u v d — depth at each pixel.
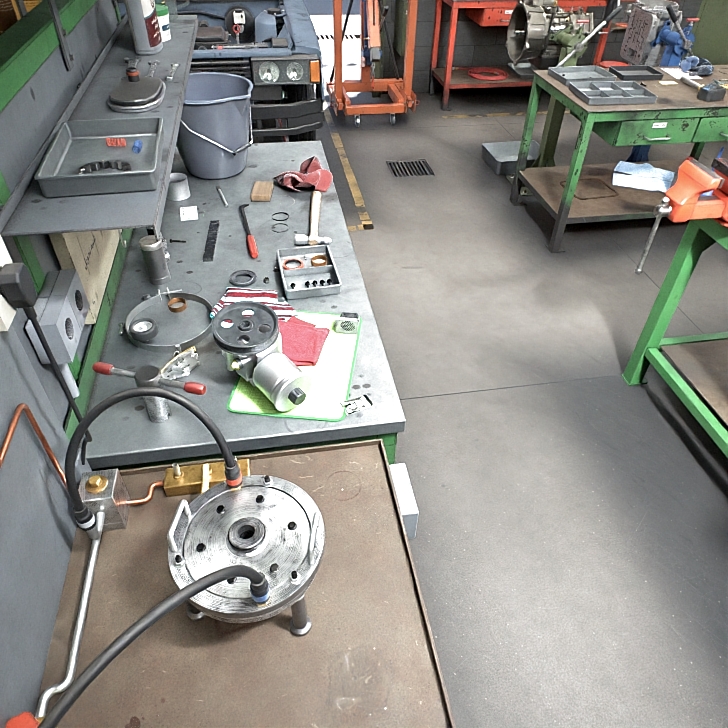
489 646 1.682
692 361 2.318
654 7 3.706
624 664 1.652
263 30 3.531
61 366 1.039
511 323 2.839
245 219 1.734
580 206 3.317
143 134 1.076
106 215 0.852
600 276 3.172
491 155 4.157
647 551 1.922
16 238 0.943
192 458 1.135
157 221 0.862
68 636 0.845
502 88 5.627
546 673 1.629
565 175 3.634
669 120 2.928
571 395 2.469
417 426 2.319
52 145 0.955
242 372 1.181
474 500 2.060
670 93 3.045
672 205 1.793
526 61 5.497
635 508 2.048
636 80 3.209
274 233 1.700
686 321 2.880
